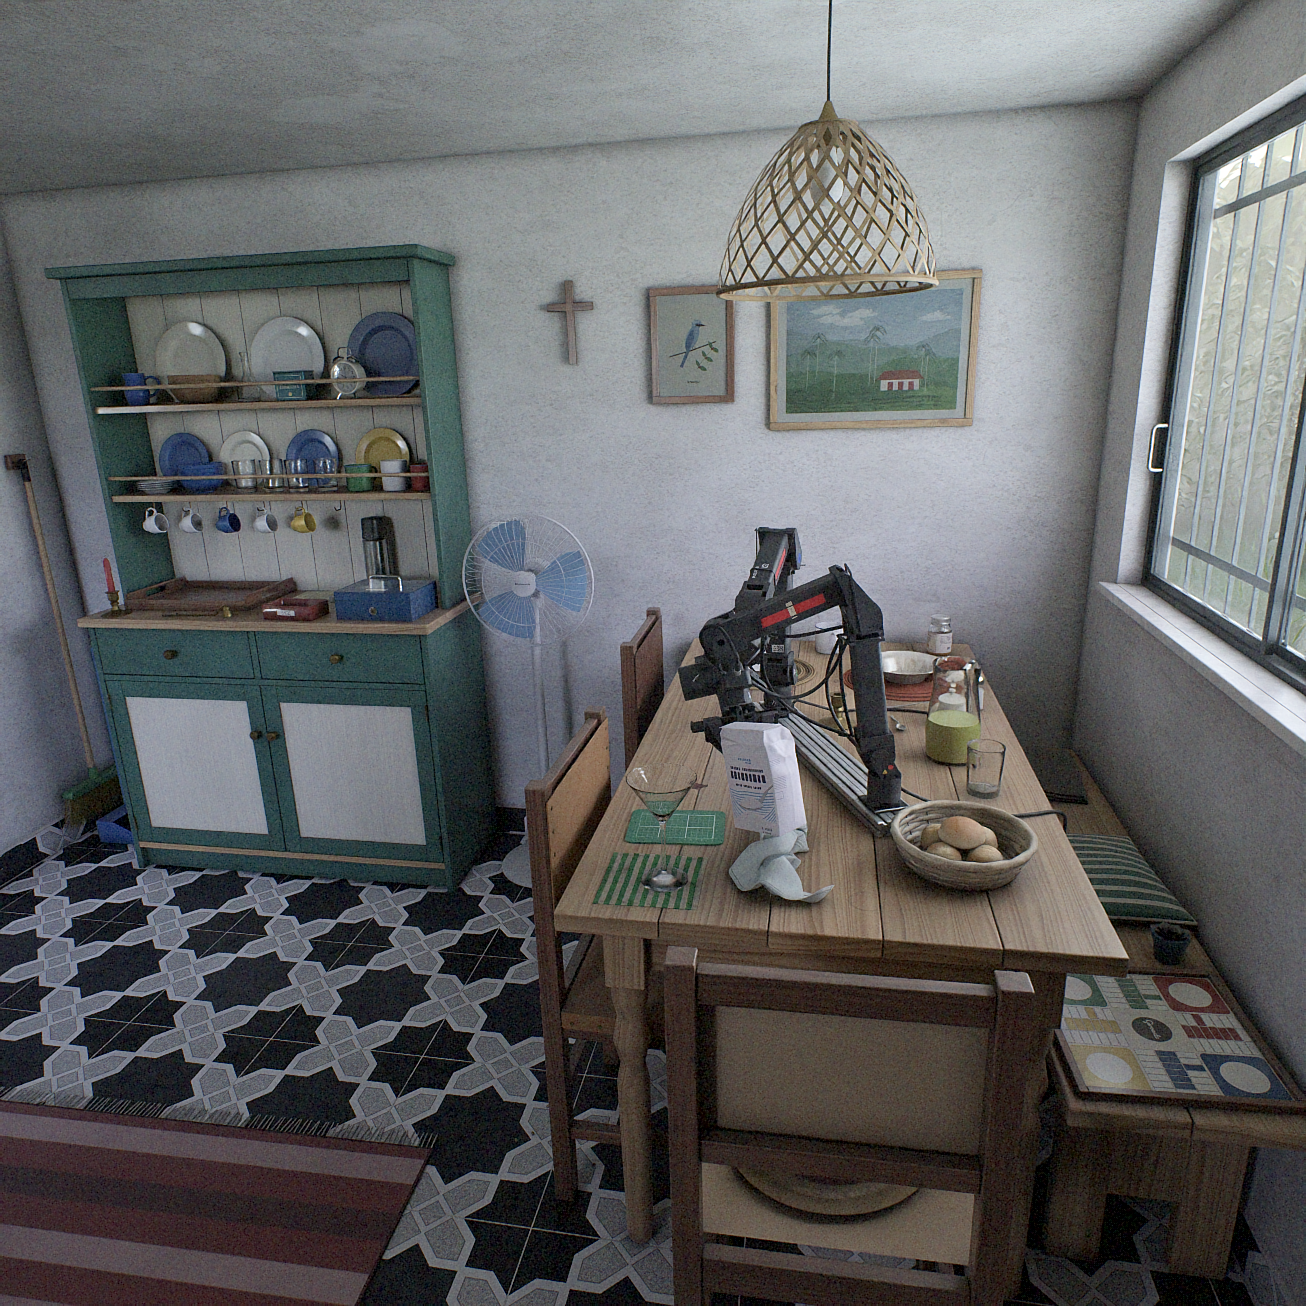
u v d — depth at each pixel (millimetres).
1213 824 1804
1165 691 2073
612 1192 1835
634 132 2502
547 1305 1614
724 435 2781
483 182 2703
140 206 2920
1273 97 1646
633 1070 1609
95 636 2919
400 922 2786
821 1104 1149
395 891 2959
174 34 1716
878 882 1506
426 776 2834
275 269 2641
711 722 1549
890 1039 1105
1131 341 2363
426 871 2965
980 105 2356
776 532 2036
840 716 2175
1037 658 2794
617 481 2883
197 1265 1704
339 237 2829
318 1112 2063
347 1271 1682
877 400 2655
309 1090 2129
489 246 2752
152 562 3159
